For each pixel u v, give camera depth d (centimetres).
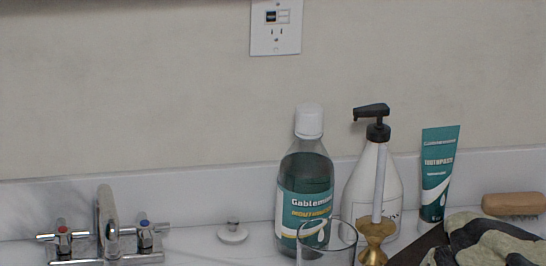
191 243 197.8
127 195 196.2
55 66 185.0
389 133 191.2
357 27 191.0
